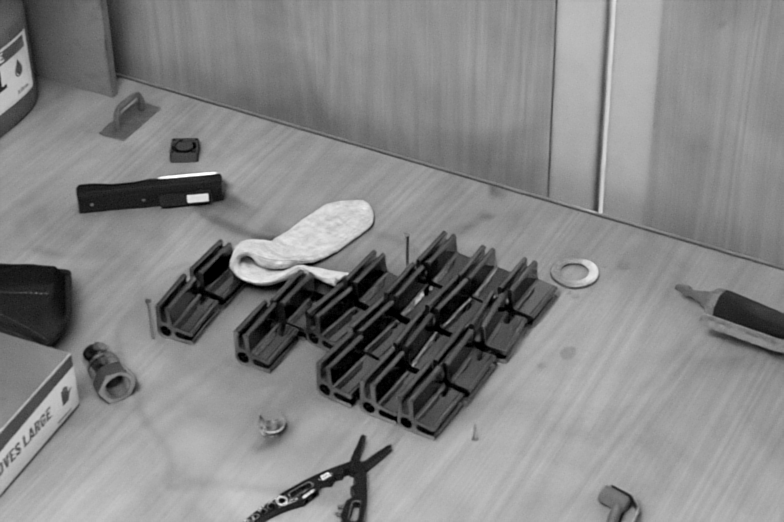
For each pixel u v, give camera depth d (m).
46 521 1.691
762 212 1.987
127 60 2.350
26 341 1.793
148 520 1.688
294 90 2.233
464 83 2.095
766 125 1.924
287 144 2.181
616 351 1.863
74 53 2.263
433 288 1.924
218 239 2.033
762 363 1.843
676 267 1.972
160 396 1.825
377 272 1.930
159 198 2.068
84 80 2.281
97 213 2.078
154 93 2.279
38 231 2.053
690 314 1.908
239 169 2.141
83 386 1.840
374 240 2.024
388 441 1.765
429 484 1.717
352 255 2.003
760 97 1.909
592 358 1.856
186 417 1.800
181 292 1.891
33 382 1.744
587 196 2.102
